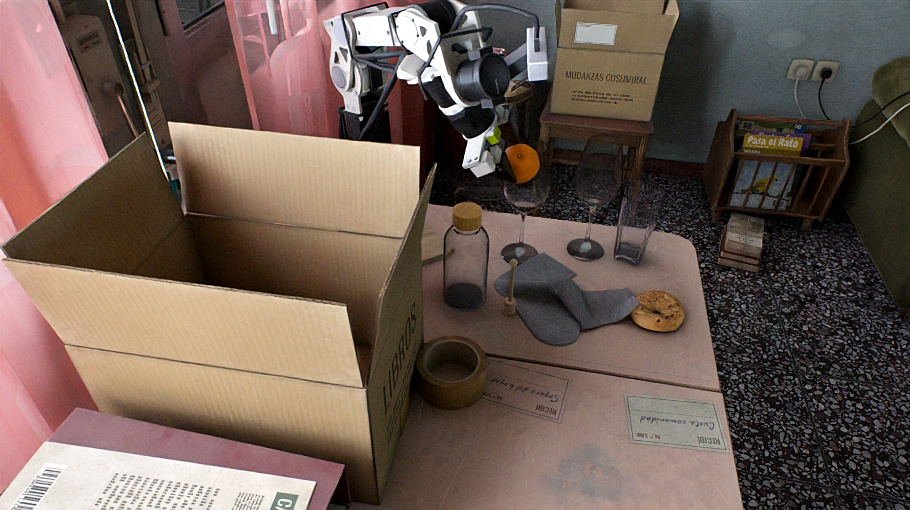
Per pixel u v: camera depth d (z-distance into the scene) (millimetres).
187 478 635
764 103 2591
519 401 902
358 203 819
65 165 756
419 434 858
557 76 2201
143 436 676
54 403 895
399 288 693
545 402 901
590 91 2214
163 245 832
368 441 691
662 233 1232
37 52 695
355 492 763
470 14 814
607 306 1060
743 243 2270
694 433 863
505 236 1218
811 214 2459
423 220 775
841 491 1630
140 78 1133
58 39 738
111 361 683
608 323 1028
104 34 992
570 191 2739
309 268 898
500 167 890
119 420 691
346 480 665
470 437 855
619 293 1086
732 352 2003
